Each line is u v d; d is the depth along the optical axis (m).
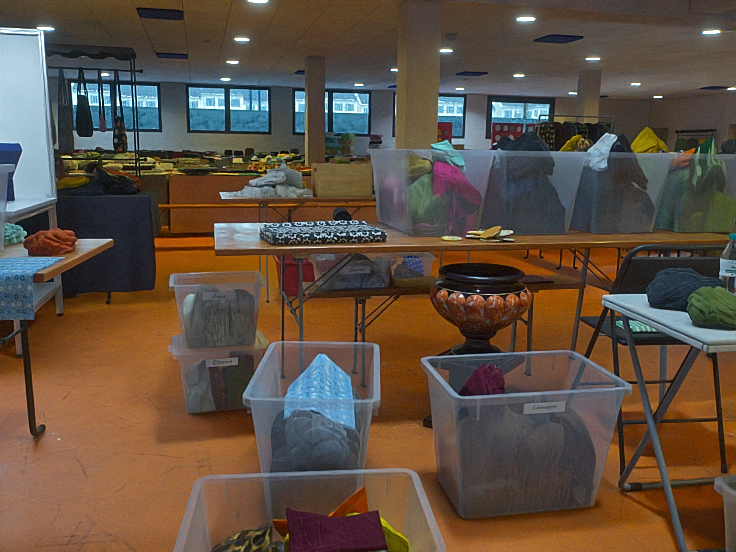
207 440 2.493
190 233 8.538
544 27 9.387
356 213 8.623
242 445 2.455
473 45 11.060
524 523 1.966
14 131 4.052
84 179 4.620
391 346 3.729
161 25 9.682
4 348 3.584
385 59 12.910
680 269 1.942
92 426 2.602
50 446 2.423
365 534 1.450
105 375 3.185
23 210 3.448
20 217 3.438
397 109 6.865
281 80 17.129
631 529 1.943
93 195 4.548
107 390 2.989
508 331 4.080
